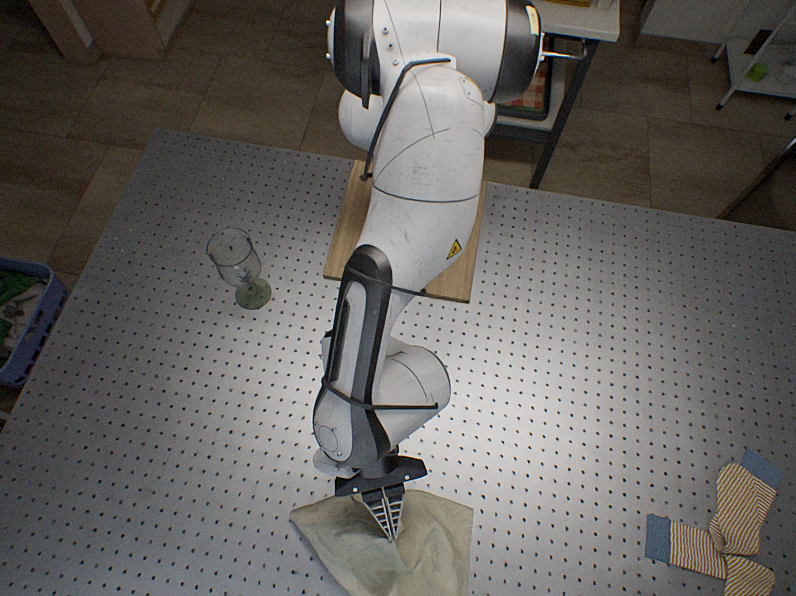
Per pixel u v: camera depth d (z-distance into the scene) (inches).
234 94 92.42
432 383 24.78
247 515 36.70
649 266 46.00
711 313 44.19
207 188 48.47
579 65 63.08
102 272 44.53
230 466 38.07
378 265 19.82
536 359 42.45
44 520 36.27
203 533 36.15
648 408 40.59
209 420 39.44
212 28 99.45
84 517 36.41
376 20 19.77
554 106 75.89
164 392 40.70
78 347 41.65
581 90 94.74
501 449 39.02
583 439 39.47
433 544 34.14
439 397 25.09
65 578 34.81
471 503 37.37
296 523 35.15
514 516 37.06
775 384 41.65
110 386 40.37
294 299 43.86
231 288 44.16
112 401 39.88
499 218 47.79
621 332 43.26
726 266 46.17
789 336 43.45
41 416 39.28
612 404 40.66
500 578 35.39
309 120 90.25
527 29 19.94
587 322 43.93
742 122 92.32
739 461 39.04
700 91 95.31
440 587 33.21
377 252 20.06
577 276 45.48
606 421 40.09
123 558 35.39
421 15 19.68
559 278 45.28
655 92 94.95
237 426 39.30
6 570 34.93
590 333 43.16
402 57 19.81
